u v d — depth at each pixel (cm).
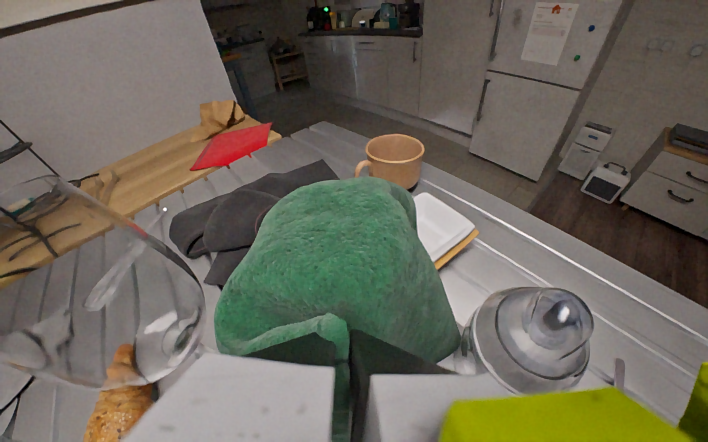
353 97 273.4
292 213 13.4
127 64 59.0
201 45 69.0
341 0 263.5
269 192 41.3
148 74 63.8
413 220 22.9
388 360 6.1
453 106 182.4
